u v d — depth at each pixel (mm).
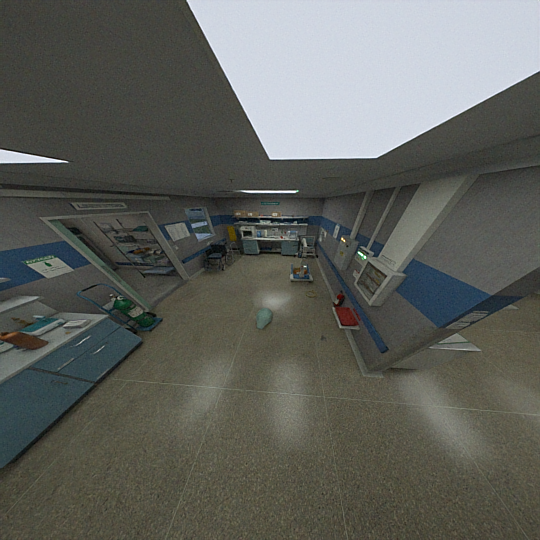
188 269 3504
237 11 177
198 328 2215
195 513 899
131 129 480
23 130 490
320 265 4313
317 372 1648
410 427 1248
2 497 945
